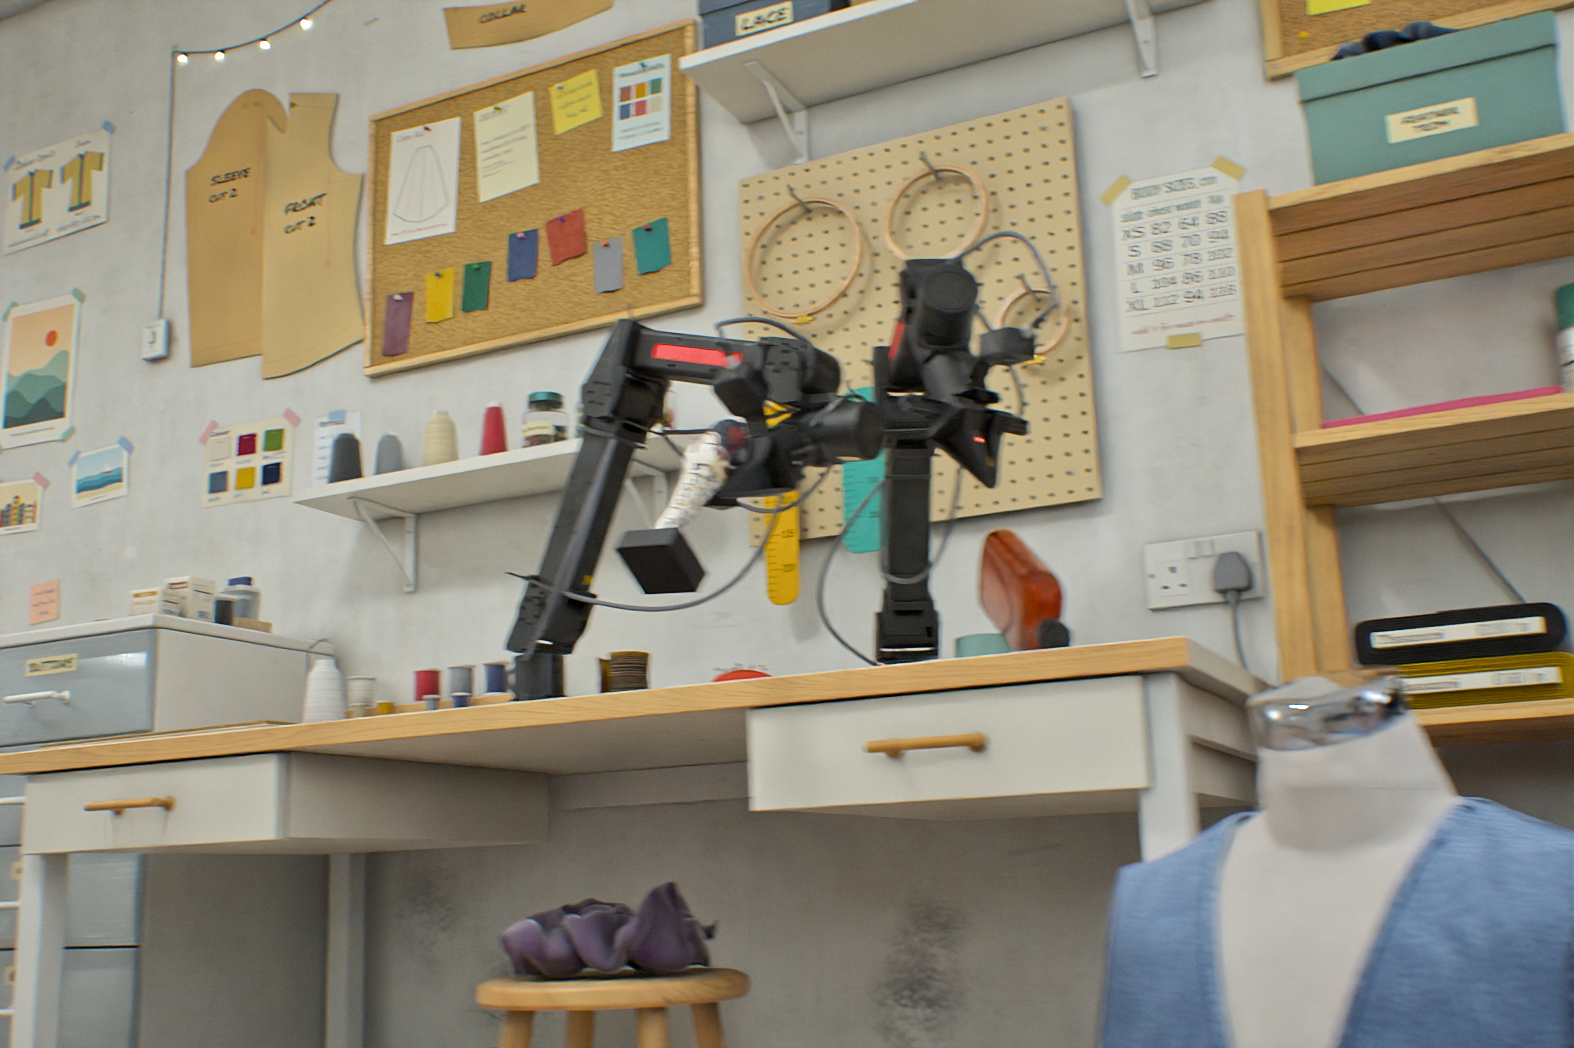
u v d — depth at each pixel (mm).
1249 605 2006
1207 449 2064
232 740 1833
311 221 2854
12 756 1993
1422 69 1701
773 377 1681
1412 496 1903
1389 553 1942
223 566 2812
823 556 2285
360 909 2482
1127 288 2150
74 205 3160
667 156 2516
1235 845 988
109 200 3120
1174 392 2097
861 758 1490
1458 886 854
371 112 2843
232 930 2363
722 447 1554
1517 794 1834
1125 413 2122
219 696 2397
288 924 2466
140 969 2214
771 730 1537
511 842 2214
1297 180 2073
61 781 1959
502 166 2664
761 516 2315
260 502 2799
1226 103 2134
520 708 1662
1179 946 956
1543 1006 801
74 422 3053
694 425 2423
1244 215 1731
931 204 2280
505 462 2351
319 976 2512
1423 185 1677
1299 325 1979
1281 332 1696
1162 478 2084
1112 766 1383
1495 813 889
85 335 3083
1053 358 2155
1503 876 845
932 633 1972
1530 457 1740
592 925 1716
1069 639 1461
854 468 2230
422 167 2745
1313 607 1652
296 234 2865
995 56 2296
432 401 2663
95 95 3195
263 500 2796
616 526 2454
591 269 2544
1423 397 1956
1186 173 2141
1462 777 1862
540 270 2591
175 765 1878
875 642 2001
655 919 1730
